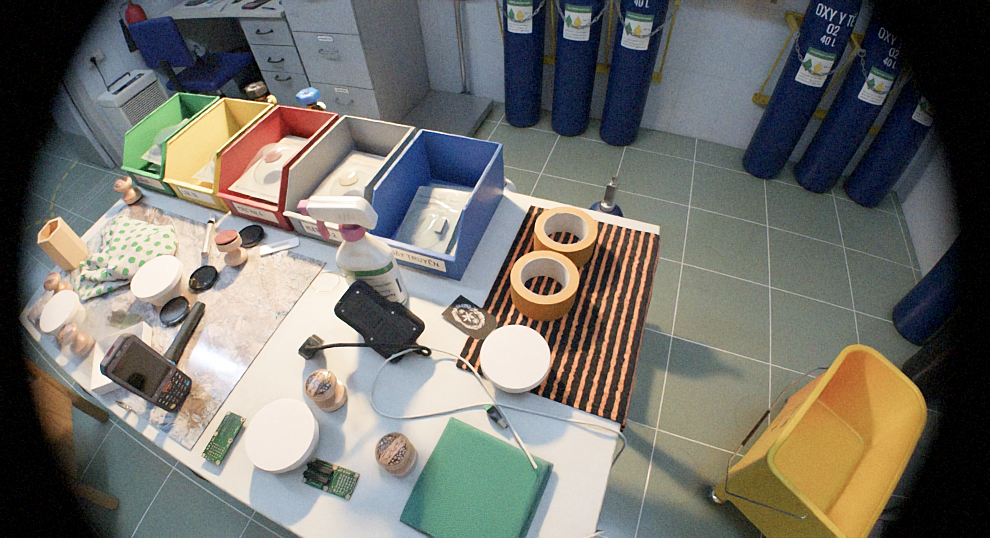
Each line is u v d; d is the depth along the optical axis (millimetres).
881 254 1835
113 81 2273
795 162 2269
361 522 504
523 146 2432
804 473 1153
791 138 1945
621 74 2054
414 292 718
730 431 1397
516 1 1952
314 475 533
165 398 571
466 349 642
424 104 2619
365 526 501
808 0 1643
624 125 2266
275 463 509
